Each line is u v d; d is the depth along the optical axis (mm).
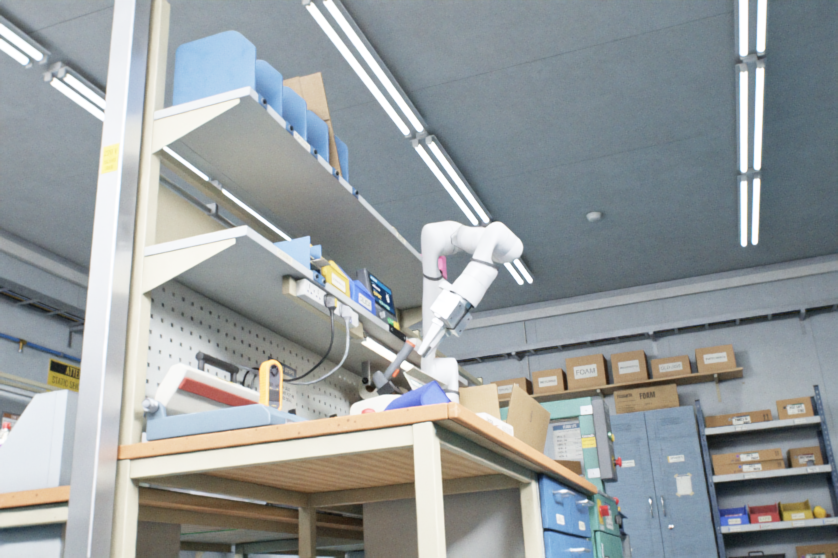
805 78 4448
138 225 1883
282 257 1914
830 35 4102
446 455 1889
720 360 6711
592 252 6607
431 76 4238
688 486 6328
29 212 5399
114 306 1752
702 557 6144
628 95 4507
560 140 4920
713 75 4373
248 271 1970
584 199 5691
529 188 5487
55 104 4279
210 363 1890
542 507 2220
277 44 3924
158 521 1912
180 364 1770
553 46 4060
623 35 4010
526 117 4658
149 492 1811
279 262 1929
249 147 2115
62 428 1816
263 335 2351
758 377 6843
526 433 2726
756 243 6426
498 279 7059
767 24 3921
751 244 6642
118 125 1892
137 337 1786
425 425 1506
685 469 6374
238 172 2234
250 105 1938
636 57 4184
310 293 2035
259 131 2046
